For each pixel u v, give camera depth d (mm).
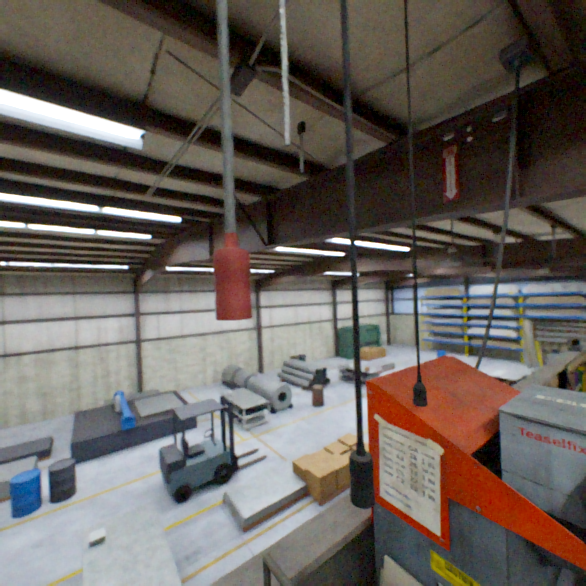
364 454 602
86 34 1371
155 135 2381
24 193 3721
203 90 1740
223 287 383
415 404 823
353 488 597
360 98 1872
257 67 1369
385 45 1423
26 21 1301
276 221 3693
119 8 1101
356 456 602
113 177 3510
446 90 1700
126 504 7046
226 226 401
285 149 2632
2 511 6967
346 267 12418
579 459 676
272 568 722
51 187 3940
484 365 18861
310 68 1621
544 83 1420
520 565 742
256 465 8491
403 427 904
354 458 598
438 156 1985
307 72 1668
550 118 1505
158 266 9880
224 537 5954
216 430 10884
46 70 1661
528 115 1578
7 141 2254
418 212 2118
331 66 1587
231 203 400
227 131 398
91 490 7631
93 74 1657
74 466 7528
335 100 1840
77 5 1234
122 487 7707
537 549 794
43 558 5619
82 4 1232
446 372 1178
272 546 981
